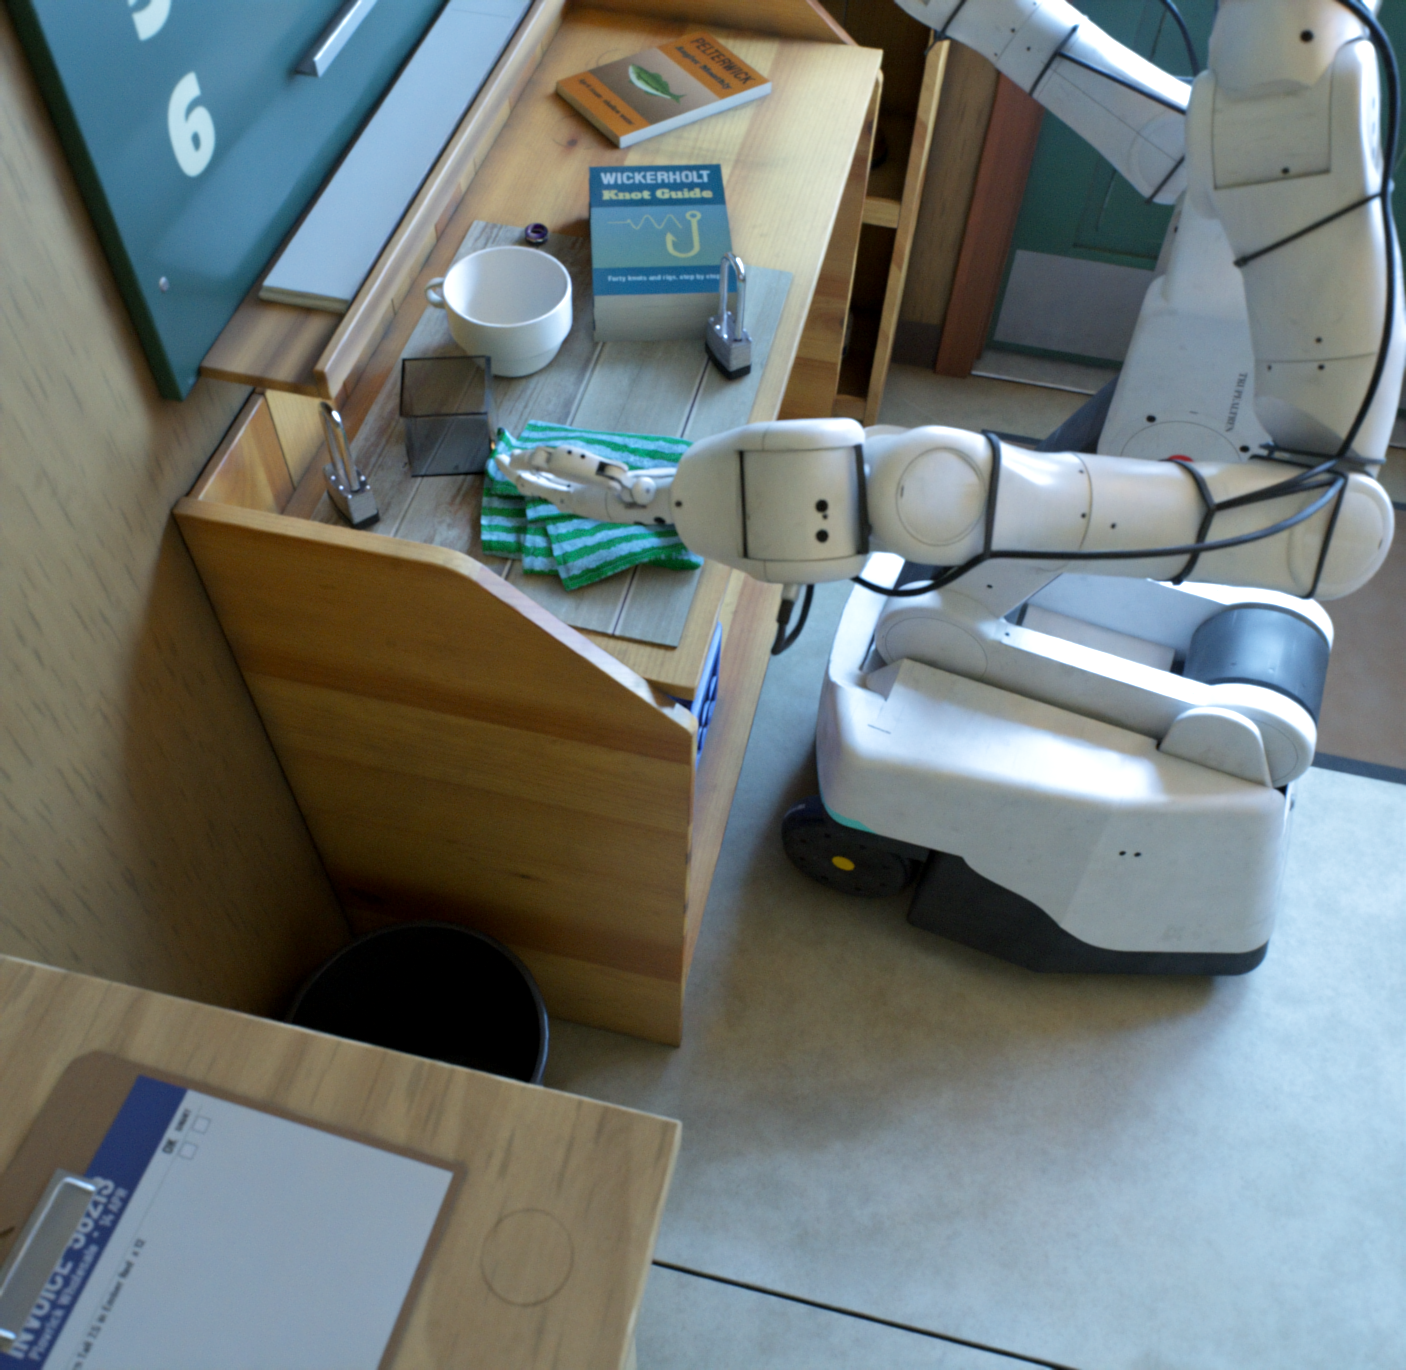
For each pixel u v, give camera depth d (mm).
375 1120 788
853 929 1824
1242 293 1118
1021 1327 1537
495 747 1213
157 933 1164
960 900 1691
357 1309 725
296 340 1021
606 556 1145
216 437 1088
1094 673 1535
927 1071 1710
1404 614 2158
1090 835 1544
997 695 1593
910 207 1919
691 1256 1575
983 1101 1689
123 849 1077
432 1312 728
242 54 974
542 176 1507
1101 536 855
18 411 839
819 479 797
